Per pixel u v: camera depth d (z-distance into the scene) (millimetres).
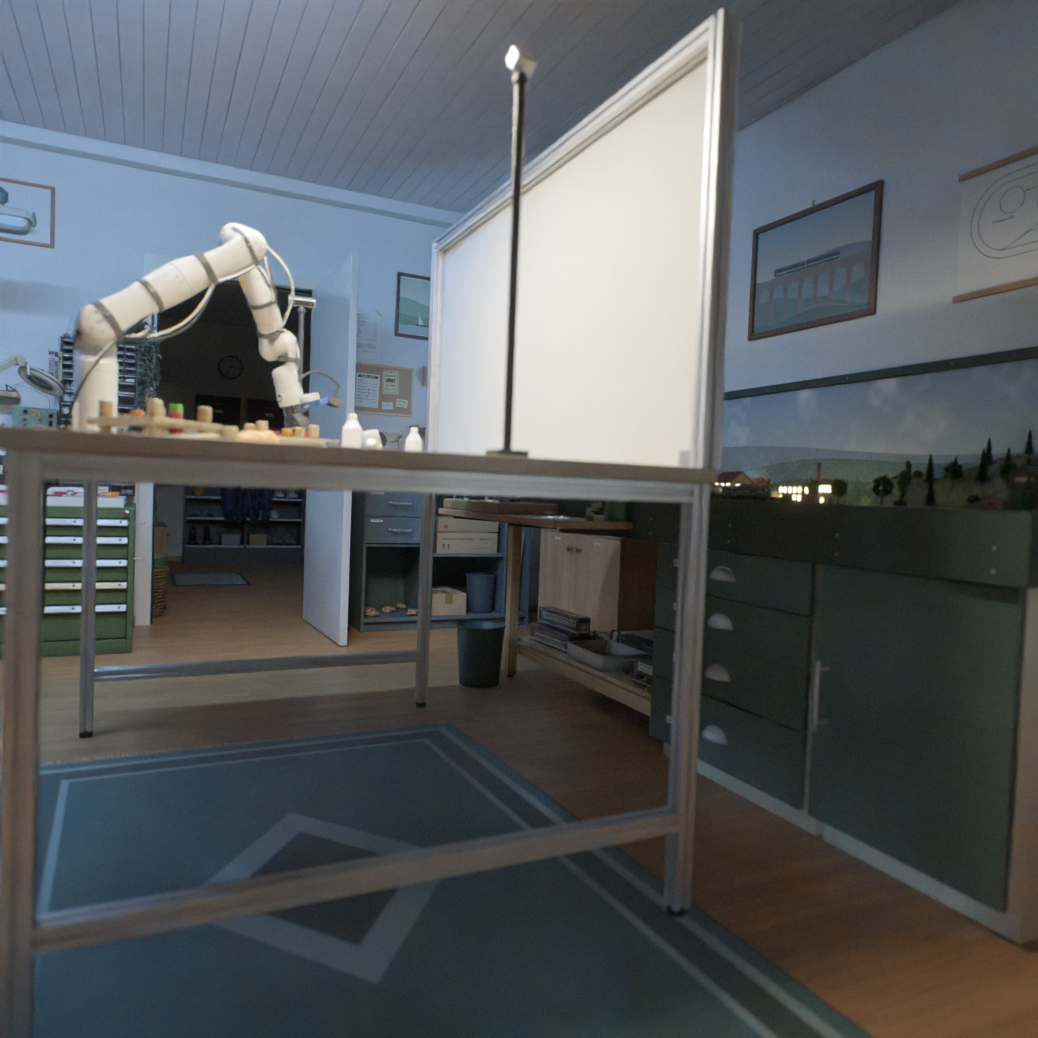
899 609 1736
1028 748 1527
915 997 1366
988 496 2446
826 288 3320
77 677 3301
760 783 2112
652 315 1774
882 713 1770
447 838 1905
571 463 1415
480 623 3563
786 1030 1260
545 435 2231
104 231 4350
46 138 4125
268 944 1439
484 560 5207
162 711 2867
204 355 8095
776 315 3581
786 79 3353
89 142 4210
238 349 8235
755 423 3693
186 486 7793
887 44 3076
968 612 1591
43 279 4236
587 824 1507
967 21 2775
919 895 1725
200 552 7903
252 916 1530
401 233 5076
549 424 2210
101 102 3813
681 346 1676
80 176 4288
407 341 5127
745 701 2171
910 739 1704
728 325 3886
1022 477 1812
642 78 1759
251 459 1174
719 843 1947
